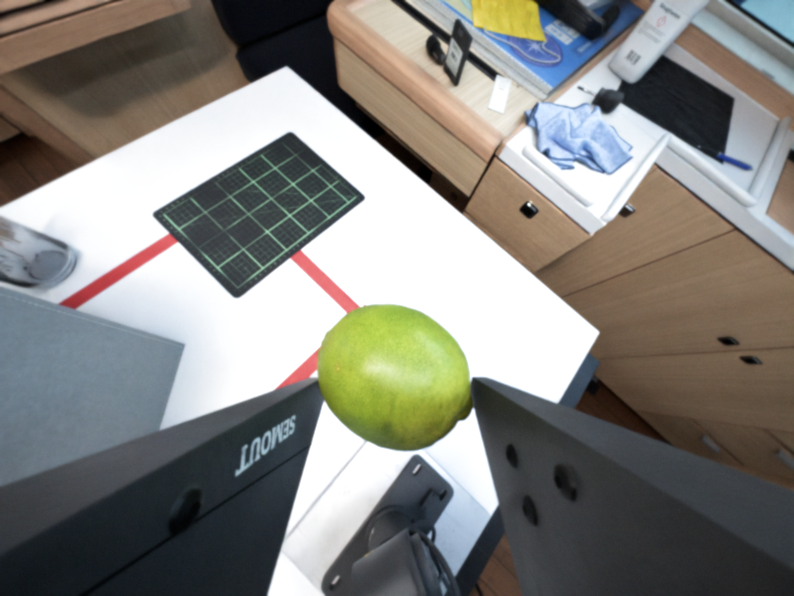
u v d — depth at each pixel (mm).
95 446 245
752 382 729
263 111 503
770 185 536
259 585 60
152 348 303
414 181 508
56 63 583
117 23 523
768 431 811
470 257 477
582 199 427
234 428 51
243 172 454
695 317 714
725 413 866
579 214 448
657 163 544
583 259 835
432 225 485
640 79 576
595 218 434
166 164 439
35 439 196
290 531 316
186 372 354
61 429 213
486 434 92
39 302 189
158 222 406
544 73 538
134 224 401
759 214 502
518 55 543
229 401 352
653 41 496
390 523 291
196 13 693
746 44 705
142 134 786
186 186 433
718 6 719
